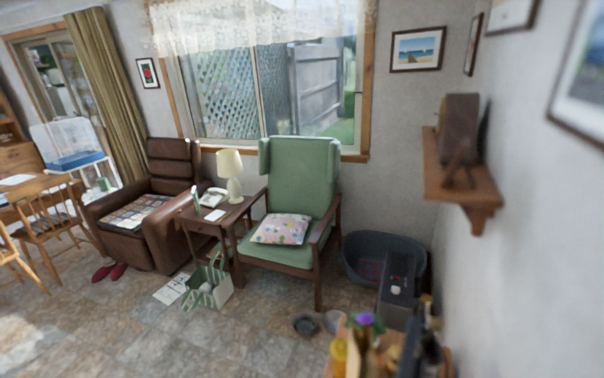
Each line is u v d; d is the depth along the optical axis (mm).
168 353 1684
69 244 2883
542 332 482
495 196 746
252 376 1521
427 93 1743
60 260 2640
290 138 2114
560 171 484
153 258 2190
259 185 2640
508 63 832
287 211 2243
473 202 758
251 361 1598
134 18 2395
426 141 1234
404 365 619
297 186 2157
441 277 1561
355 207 2315
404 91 1791
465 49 1573
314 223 2073
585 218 404
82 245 2847
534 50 654
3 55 3417
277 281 2162
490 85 1004
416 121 1839
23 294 2255
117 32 2537
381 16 1667
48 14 2797
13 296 2243
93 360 1681
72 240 2713
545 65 588
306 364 1557
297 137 2089
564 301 431
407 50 1675
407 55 1686
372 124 1964
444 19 1553
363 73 1829
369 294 1973
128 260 2313
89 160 3066
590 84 404
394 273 1476
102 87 2734
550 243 489
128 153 3048
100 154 3169
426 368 651
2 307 2142
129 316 1965
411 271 1479
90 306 2080
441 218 1823
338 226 2173
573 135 426
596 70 394
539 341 488
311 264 1724
